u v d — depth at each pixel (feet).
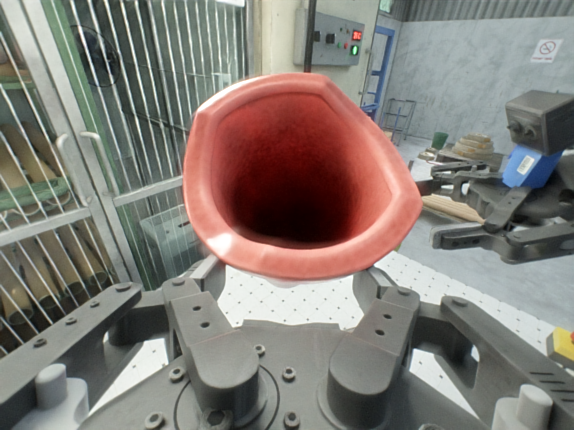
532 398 0.177
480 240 0.681
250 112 0.591
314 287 2.544
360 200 0.642
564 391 0.182
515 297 5.512
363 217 0.586
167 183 2.601
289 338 0.233
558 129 0.626
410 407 0.169
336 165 0.714
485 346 0.237
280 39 3.012
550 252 0.626
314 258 0.383
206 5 2.286
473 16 13.136
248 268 0.383
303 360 0.207
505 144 14.104
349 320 2.241
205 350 0.176
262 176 0.796
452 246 0.698
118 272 2.542
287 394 0.175
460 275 6.014
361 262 0.384
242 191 0.749
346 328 2.173
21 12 1.490
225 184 0.623
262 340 0.229
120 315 0.271
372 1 4.201
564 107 0.600
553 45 11.707
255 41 3.049
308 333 0.241
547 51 11.889
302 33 3.066
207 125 0.518
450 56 14.265
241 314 2.245
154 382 0.181
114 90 1.993
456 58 14.127
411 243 6.992
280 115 0.632
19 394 0.168
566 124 0.619
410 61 15.598
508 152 14.145
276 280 0.382
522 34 12.210
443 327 0.295
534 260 0.638
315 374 0.193
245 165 0.696
